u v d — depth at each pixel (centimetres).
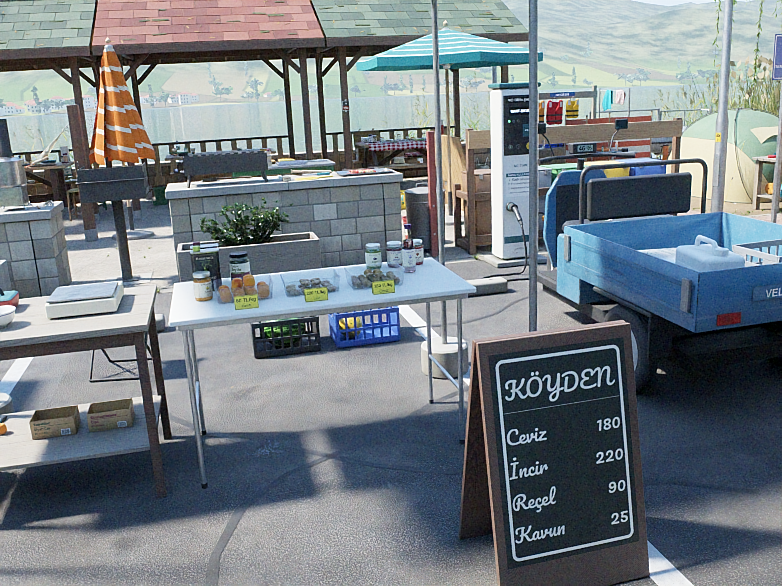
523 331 466.4
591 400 221.5
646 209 424.4
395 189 657.7
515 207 614.7
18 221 584.9
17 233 586.4
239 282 291.2
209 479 300.2
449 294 294.8
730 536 246.0
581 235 390.2
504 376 214.7
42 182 1076.6
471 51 723.2
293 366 423.5
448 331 473.0
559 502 219.6
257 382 401.8
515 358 215.4
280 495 285.9
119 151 809.2
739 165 908.4
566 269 411.4
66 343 264.7
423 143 1142.0
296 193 636.1
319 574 237.0
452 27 1028.1
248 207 584.9
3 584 236.7
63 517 275.6
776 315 312.1
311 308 281.7
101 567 244.5
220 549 252.2
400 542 252.4
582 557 221.9
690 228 428.9
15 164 585.1
